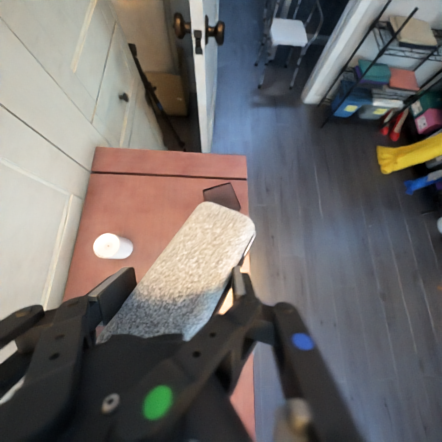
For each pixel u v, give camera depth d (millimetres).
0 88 272
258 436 971
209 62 840
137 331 103
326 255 1277
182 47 1220
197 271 120
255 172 1392
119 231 441
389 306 1228
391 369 1126
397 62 1312
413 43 985
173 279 118
